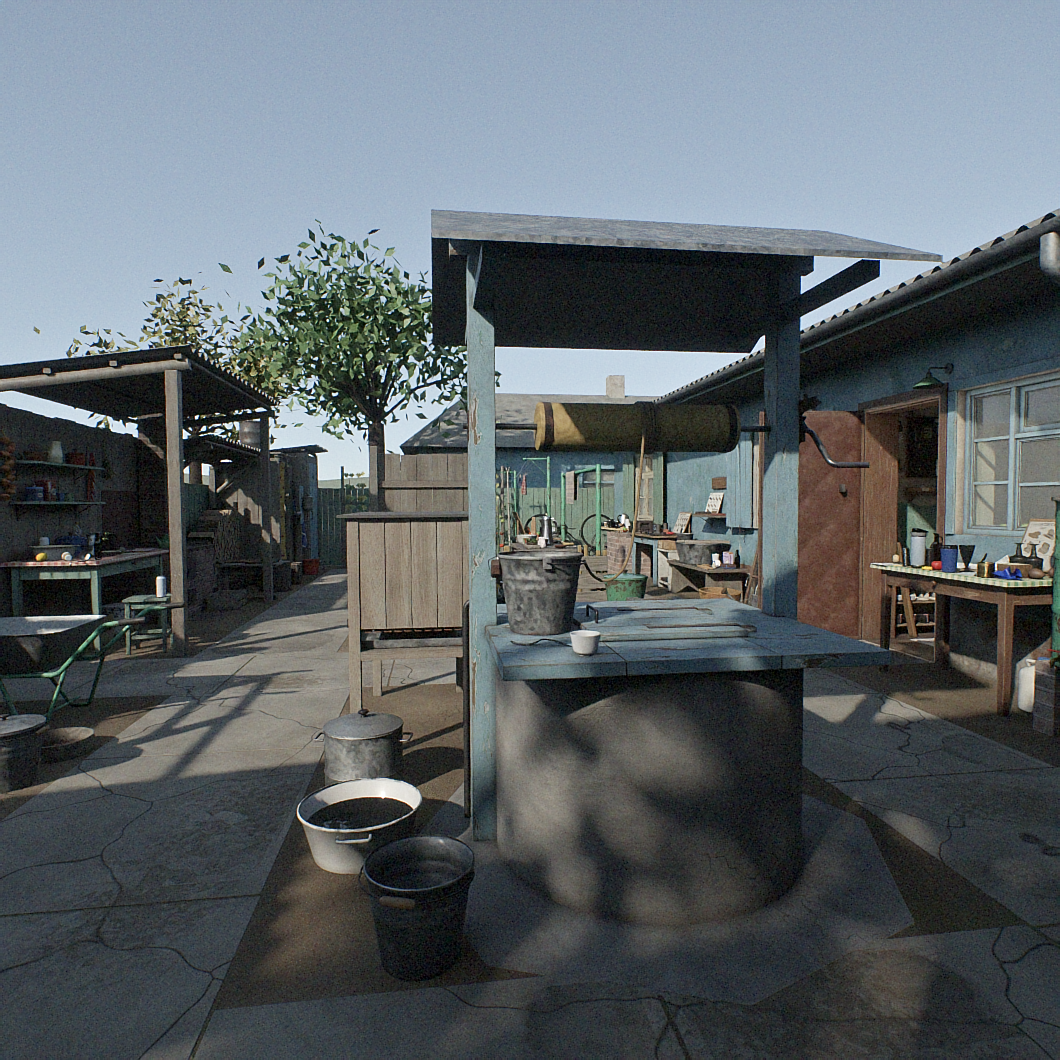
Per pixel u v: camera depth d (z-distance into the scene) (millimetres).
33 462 5388
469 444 2338
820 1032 1527
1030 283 3924
